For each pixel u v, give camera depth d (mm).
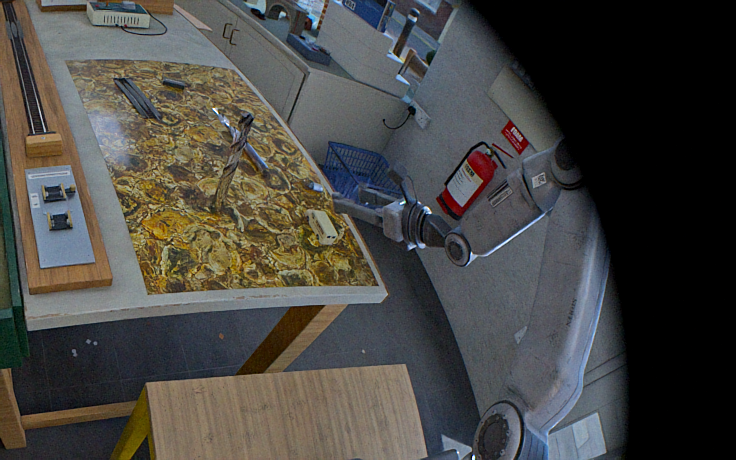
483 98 710
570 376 141
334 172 1632
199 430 603
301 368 1400
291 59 1288
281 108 1548
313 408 605
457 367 1375
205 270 555
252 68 1623
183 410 613
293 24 1251
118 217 589
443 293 1456
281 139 662
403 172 364
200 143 647
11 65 729
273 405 610
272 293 543
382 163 1575
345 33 1070
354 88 1228
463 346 1372
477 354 1274
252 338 1442
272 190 609
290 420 601
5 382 858
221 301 543
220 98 706
